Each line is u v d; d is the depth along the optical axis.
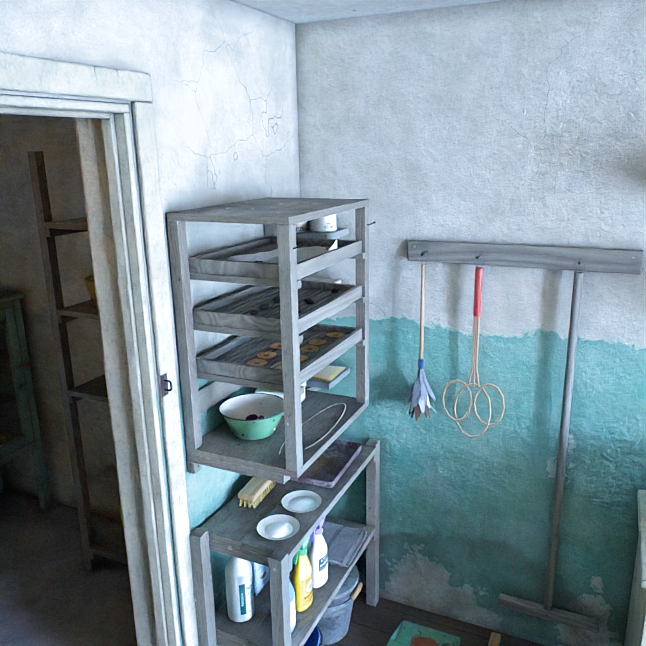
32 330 3.057
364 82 2.068
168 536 1.742
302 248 1.829
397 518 2.442
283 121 2.108
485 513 2.276
